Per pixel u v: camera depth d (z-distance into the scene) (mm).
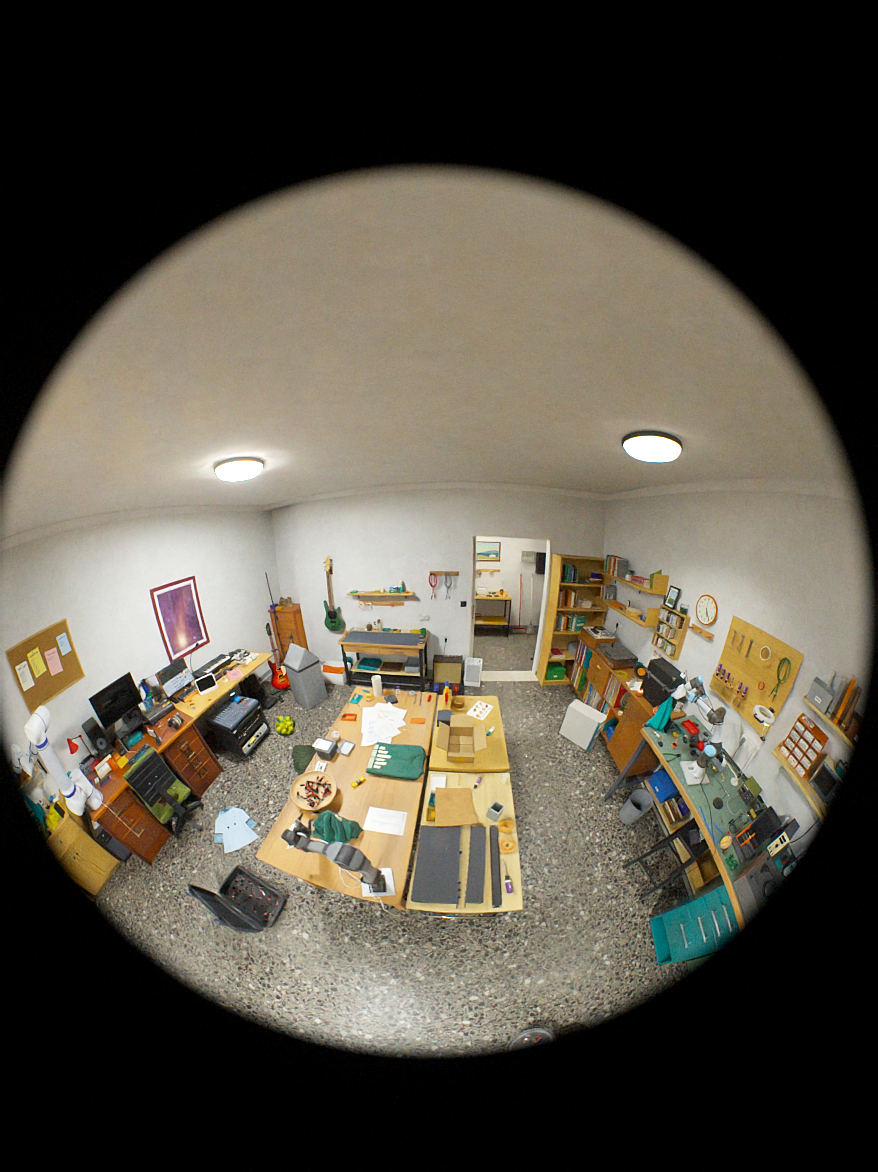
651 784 1290
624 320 201
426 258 155
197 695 1841
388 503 3167
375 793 1186
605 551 2935
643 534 2056
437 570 3382
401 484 2997
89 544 737
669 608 1643
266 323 263
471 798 1178
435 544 3275
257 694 2914
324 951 432
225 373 393
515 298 260
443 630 3643
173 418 465
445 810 1099
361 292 249
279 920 564
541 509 2952
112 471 472
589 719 2091
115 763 640
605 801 1479
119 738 824
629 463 1309
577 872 940
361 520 3278
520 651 4490
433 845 878
